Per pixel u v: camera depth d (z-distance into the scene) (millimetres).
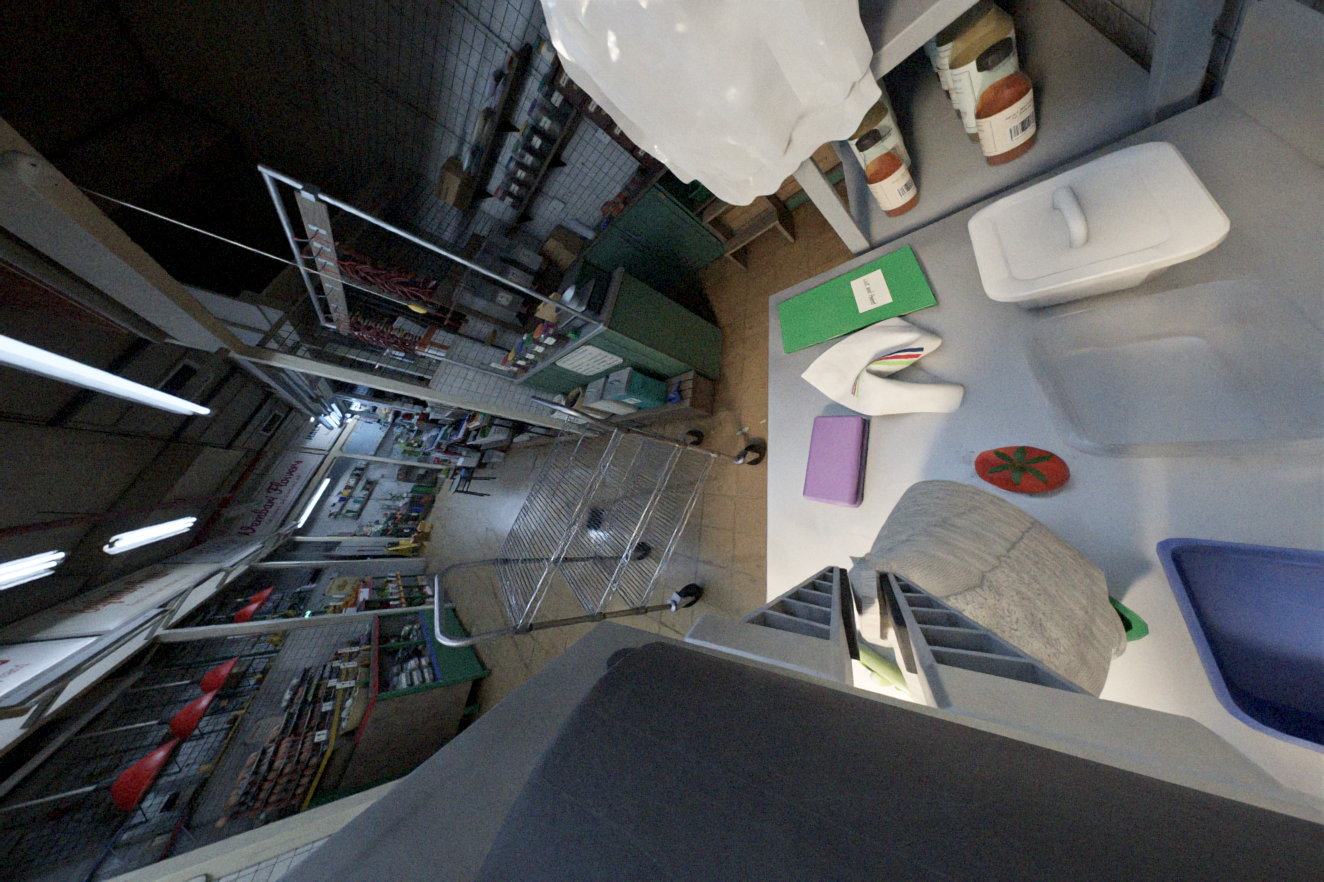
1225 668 208
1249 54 275
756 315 1920
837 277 550
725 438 1702
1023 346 346
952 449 354
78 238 803
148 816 2448
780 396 552
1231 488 231
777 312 640
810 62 349
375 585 5073
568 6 330
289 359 1705
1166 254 252
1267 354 241
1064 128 469
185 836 2346
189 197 2168
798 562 423
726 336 2049
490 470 5028
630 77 377
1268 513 218
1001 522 190
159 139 1980
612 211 2250
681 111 407
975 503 215
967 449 345
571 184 2347
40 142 1662
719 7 317
